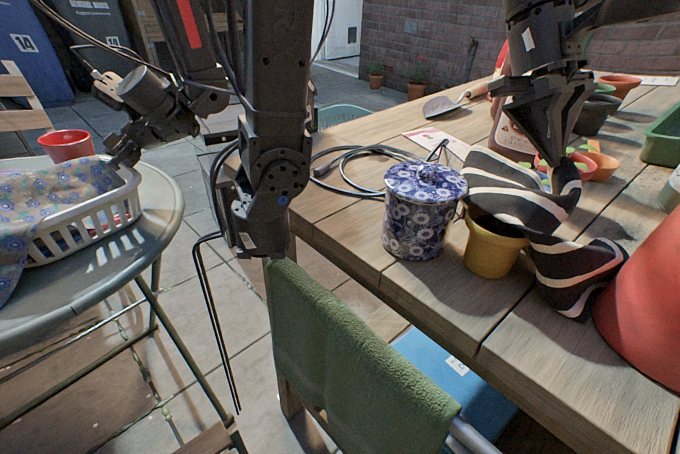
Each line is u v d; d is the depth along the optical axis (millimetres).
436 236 386
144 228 657
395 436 385
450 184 372
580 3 376
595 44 2536
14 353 1253
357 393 421
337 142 676
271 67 293
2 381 780
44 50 2920
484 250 370
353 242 434
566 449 819
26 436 1056
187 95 616
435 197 353
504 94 339
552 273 330
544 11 346
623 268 323
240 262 1627
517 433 1069
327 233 447
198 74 569
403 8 3463
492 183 373
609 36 2479
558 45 348
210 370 1204
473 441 308
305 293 430
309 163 354
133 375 1183
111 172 693
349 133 713
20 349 1263
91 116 3005
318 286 436
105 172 693
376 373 364
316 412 886
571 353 318
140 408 1099
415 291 371
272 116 315
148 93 544
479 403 804
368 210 492
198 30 542
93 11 2990
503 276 389
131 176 664
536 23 350
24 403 1123
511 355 314
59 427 1065
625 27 2422
